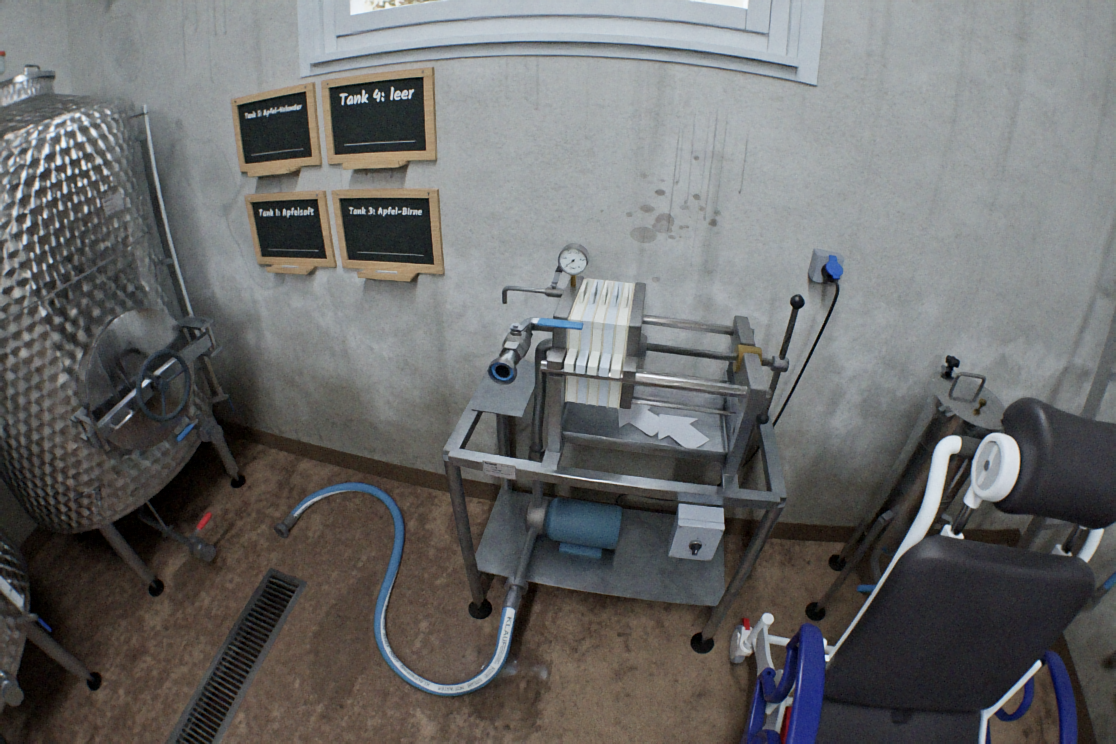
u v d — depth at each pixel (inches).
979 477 20.73
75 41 40.82
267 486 72.22
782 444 58.26
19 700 18.38
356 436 72.62
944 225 39.50
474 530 68.95
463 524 46.83
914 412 51.83
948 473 38.87
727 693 47.78
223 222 55.66
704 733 43.64
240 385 72.86
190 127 48.30
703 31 36.25
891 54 32.35
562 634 55.40
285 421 74.97
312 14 39.12
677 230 46.74
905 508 43.62
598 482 39.86
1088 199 31.73
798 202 42.52
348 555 63.06
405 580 60.68
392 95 43.44
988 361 45.74
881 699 24.73
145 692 37.88
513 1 37.12
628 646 53.99
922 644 22.24
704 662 51.63
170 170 52.34
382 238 52.74
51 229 29.36
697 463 62.40
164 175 52.93
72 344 34.59
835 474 59.34
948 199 37.99
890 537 45.88
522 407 47.35
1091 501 15.30
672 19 35.87
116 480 42.19
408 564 62.96
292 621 52.68
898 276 43.76
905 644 22.76
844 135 37.89
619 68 39.21
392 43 39.60
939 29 29.35
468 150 45.99
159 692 38.67
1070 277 37.06
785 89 37.04
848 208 41.54
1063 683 17.43
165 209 56.15
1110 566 34.95
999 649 20.11
